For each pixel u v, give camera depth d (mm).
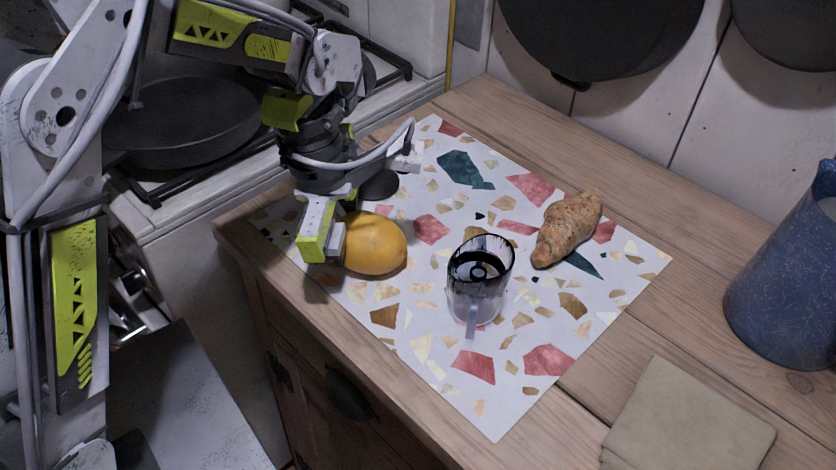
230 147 801
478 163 880
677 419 589
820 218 565
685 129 842
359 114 941
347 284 714
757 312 649
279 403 1141
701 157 845
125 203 785
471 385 627
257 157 865
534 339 669
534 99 1004
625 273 742
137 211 776
